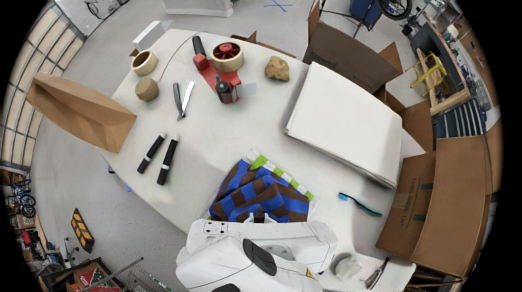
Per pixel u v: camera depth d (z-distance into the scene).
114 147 0.344
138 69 0.380
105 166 1.096
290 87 0.396
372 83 0.538
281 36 1.382
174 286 0.865
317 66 0.374
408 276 0.237
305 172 0.348
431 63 1.139
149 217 1.005
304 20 1.478
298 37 1.384
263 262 0.083
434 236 0.108
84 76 1.448
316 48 0.552
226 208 0.285
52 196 0.972
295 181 0.342
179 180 0.346
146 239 0.961
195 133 0.371
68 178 1.056
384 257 0.281
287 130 0.339
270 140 0.365
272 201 0.268
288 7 1.560
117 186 1.056
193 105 0.388
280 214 0.274
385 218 0.311
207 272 0.074
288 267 0.089
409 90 1.273
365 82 0.562
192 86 0.398
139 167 0.333
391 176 0.304
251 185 0.293
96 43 1.703
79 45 1.776
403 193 0.290
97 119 0.271
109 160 0.358
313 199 0.332
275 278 0.072
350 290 0.264
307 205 0.303
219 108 0.384
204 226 0.180
